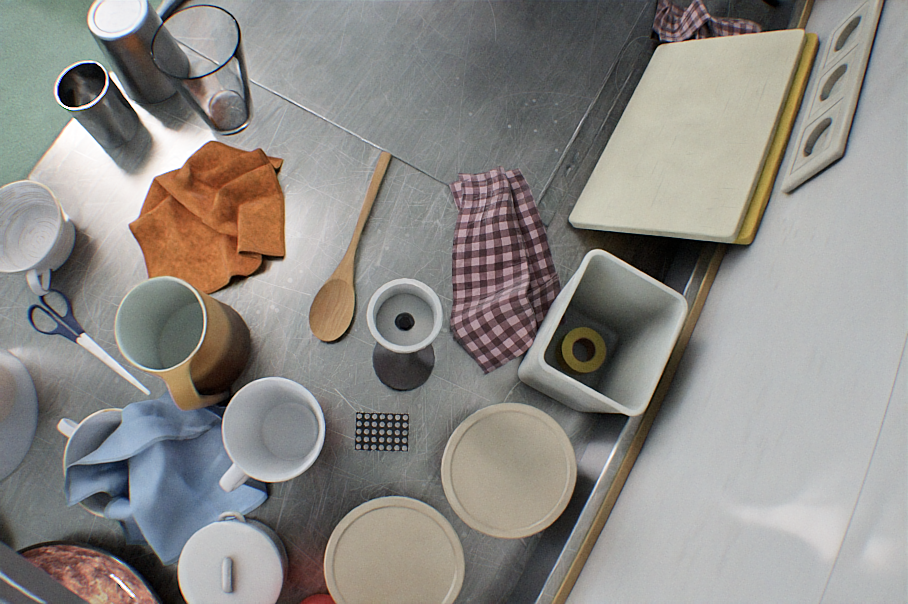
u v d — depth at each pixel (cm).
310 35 70.6
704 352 52.6
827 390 31.7
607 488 53.7
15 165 153.4
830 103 48.8
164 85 64.3
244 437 53.2
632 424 55.4
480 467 53.3
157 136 65.4
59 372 57.7
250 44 69.4
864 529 23.4
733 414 41.3
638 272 52.1
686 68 70.0
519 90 72.0
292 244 64.3
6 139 154.9
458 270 65.6
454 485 52.6
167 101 66.5
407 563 50.4
